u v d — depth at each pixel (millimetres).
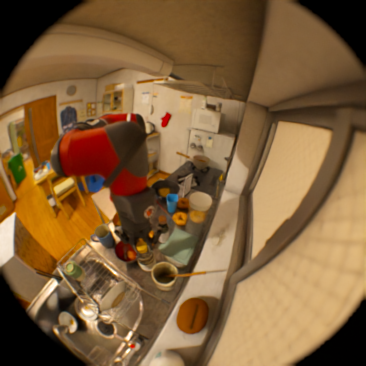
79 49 61
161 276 408
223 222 438
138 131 190
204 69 324
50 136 1641
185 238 472
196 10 55
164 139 2357
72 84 1556
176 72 393
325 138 108
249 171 528
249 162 510
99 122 314
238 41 118
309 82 69
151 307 294
